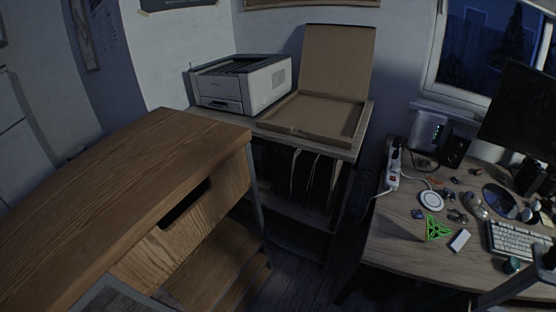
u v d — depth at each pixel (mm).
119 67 723
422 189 614
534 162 429
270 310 886
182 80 882
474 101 698
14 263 145
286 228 1217
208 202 448
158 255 334
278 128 658
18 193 723
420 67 705
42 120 1151
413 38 657
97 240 245
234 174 515
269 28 959
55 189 339
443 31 635
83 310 680
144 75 698
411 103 780
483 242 393
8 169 642
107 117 1333
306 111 786
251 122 740
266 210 1230
